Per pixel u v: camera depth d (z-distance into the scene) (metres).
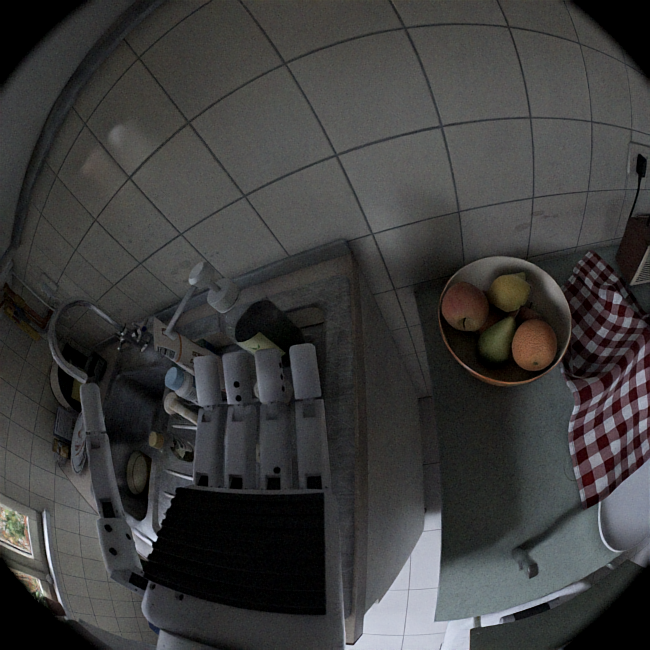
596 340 0.293
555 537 0.179
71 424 0.626
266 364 0.143
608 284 0.315
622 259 0.289
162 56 0.158
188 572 0.054
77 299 0.418
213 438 0.130
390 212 0.395
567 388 0.301
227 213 0.397
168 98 0.218
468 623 0.271
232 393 0.142
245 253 0.471
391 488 0.377
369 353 0.411
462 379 0.405
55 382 0.640
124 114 0.215
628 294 0.281
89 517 0.628
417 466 0.724
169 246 0.446
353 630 0.137
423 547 0.748
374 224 0.417
